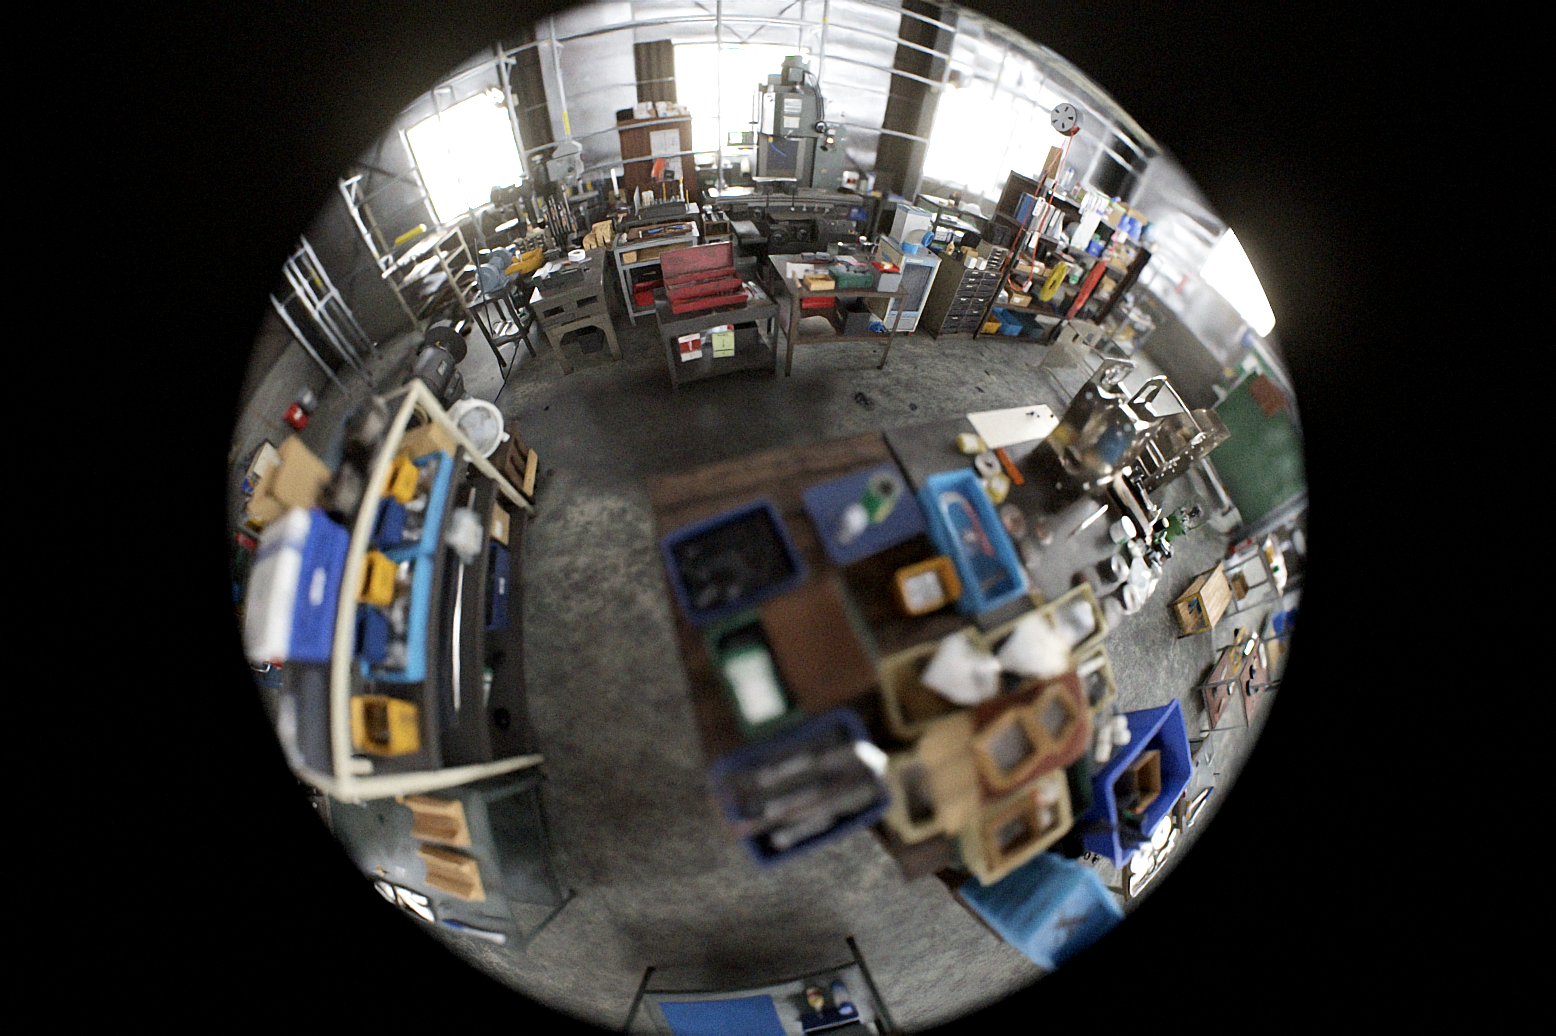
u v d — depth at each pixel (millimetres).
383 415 900
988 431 1883
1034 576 1451
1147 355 4426
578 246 2654
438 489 1215
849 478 1544
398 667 827
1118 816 727
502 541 1863
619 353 2902
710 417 2629
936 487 1541
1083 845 787
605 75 1991
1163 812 655
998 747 868
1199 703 1463
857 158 3712
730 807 821
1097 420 1556
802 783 863
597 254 2522
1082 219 1922
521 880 954
